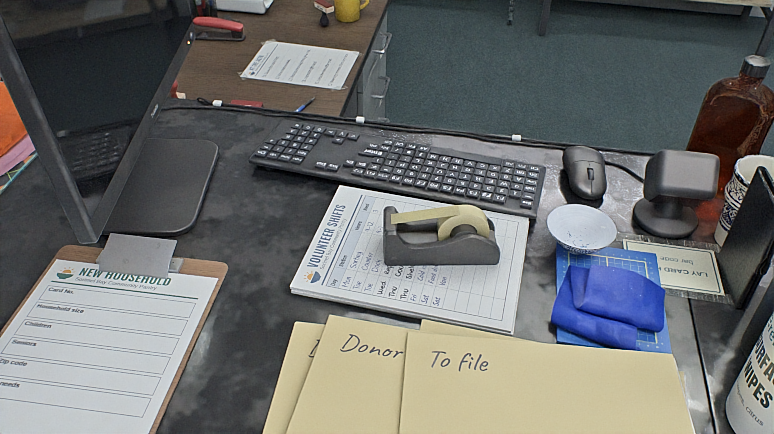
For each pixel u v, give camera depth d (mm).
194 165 1079
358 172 1057
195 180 1051
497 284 905
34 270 923
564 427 735
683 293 917
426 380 776
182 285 902
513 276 916
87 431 742
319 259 932
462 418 741
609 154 1147
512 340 836
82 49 772
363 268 921
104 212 810
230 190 1056
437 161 1099
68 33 743
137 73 917
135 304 876
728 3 3702
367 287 896
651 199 982
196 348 832
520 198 1028
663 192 936
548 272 940
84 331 842
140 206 1004
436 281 907
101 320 856
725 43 3803
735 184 925
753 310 897
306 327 852
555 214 974
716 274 944
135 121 905
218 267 930
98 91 806
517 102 3307
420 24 3900
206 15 2156
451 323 862
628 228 1011
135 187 1036
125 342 831
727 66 3611
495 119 3193
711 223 1023
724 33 3893
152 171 1065
